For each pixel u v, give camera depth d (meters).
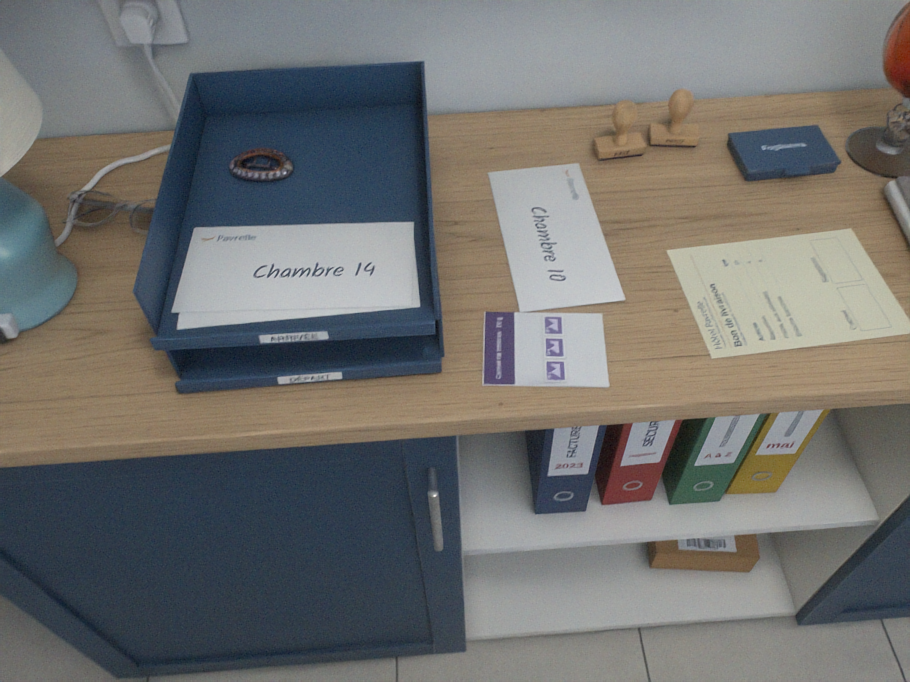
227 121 0.886
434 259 0.673
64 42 0.903
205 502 0.860
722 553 1.360
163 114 0.989
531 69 0.974
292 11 0.893
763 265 0.828
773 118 0.981
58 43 0.904
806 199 0.889
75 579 1.002
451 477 0.838
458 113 1.001
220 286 0.728
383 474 0.837
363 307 0.710
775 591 1.387
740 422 0.925
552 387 0.738
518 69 0.973
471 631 1.355
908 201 0.845
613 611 1.372
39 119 0.676
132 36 0.853
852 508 1.087
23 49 0.906
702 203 0.889
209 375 0.745
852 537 1.154
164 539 0.927
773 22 0.946
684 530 1.072
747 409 0.740
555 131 0.974
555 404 0.727
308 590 1.089
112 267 0.846
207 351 0.763
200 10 0.884
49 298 0.792
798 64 0.996
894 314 0.783
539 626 1.358
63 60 0.921
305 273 0.736
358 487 0.857
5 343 0.784
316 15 0.898
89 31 0.895
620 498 1.085
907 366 0.745
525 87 0.994
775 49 0.976
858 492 1.102
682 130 0.945
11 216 0.725
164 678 1.404
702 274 0.822
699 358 0.756
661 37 0.952
